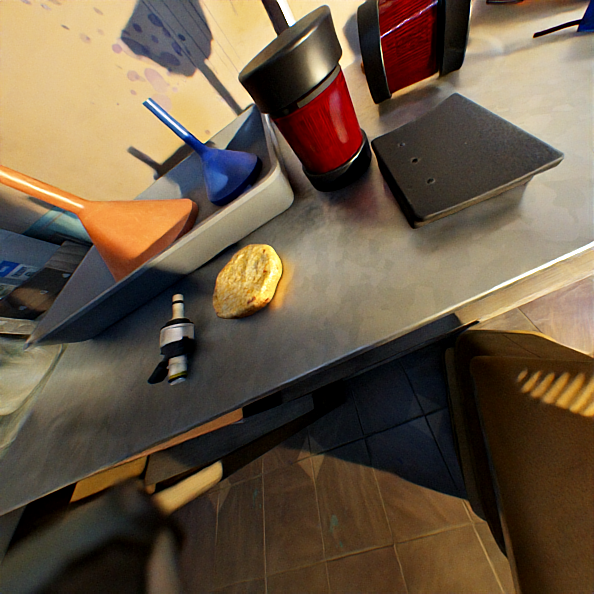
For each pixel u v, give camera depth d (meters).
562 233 0.084
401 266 0.108
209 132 0.331
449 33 0.139
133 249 0.221
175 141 0.326
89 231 0.215
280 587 0.660
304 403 0.713
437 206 0.094
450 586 0.528
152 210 0.237
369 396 0.816
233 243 0.188
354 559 0.621
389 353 0.418
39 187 0.186
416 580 0.555
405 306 0.097
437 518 0.592
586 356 0.358
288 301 0.130
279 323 0.124
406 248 0.112
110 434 0.140
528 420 0.135
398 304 0.099
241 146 0.315
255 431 0.739
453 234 0.104
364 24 0.148
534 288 0.368
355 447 0.754
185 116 0.306
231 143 0.308
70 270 0.353
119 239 0.217
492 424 0.166
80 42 0.226
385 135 0.141
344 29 0.289
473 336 0.557
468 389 0.476
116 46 0.236
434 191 0.100
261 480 0.834
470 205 0.105
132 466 0.875
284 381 0.104
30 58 0.223
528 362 0.161
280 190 0.160
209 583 0.743
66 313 0.226
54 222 0.350
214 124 0.325
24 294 0.357
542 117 0.116
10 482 0.162
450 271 0.096
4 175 0.171
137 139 0.308
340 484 0.721
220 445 0.769
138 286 0.182
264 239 0.177
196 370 0.135
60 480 0.139
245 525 0.782
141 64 0.253
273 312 0.131
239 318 0.138
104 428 0.146
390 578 0.575
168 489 0.280
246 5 0.244
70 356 0.229
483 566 0.522
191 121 0.313
